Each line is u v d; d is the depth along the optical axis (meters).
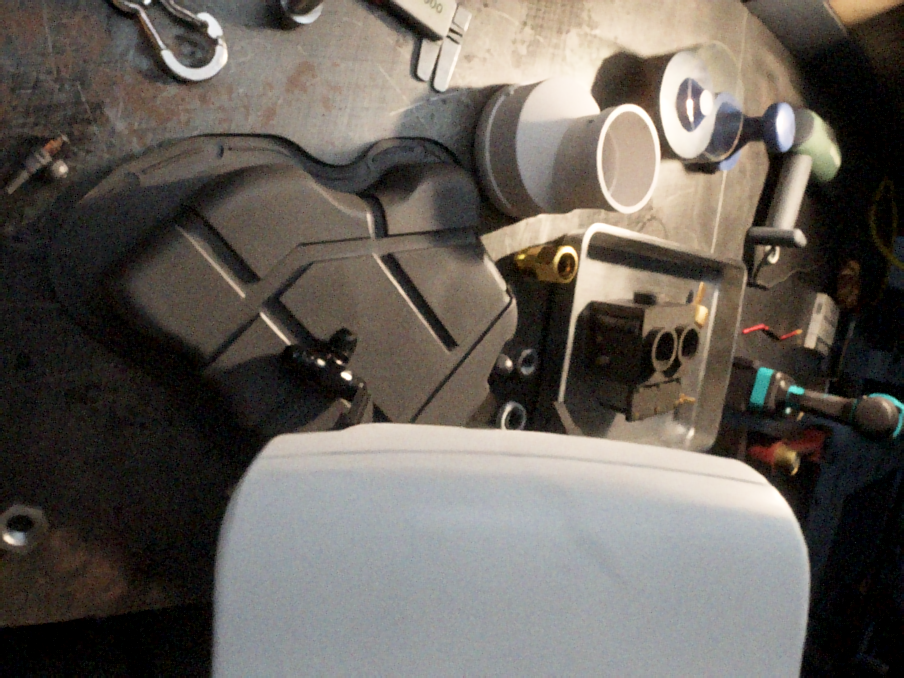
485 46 0.462
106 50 0.303
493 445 0.059
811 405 0.710
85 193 0.312
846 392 1.175
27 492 0.317
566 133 0.435
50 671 1.116
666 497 0.053
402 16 0.412
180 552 0.382
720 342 0.754
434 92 0.441
